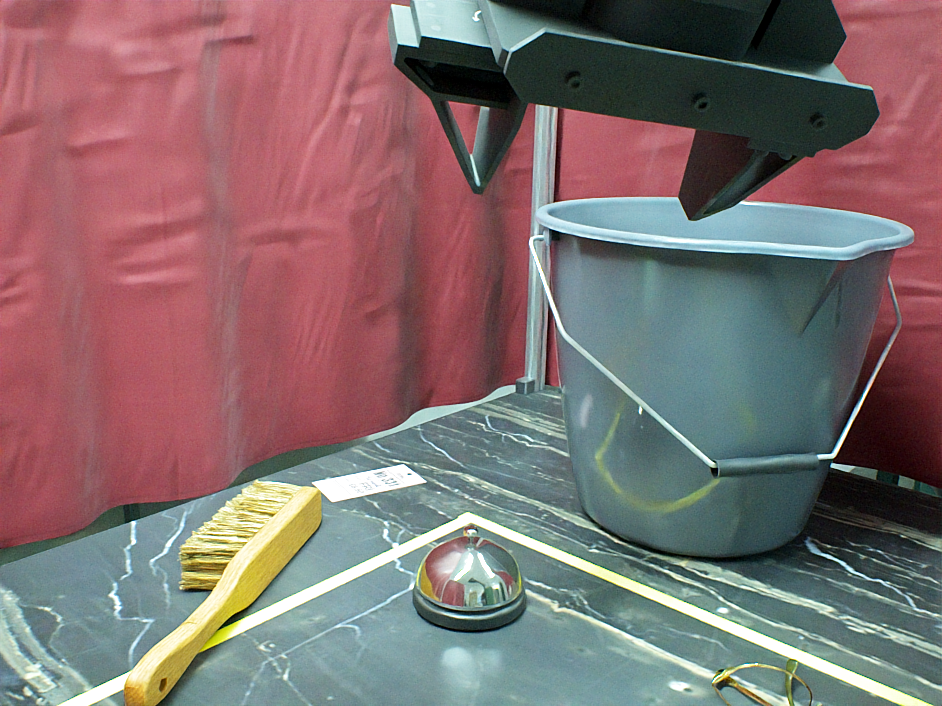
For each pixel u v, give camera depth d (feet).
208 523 2.407
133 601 2.269
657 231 3.064
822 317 2.240
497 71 0.906
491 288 3.789
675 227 3.067
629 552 2.574
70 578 2.369
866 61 2.926
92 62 2.446
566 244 2.449
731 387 2.280
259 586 2.292
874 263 2.269
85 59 2.439
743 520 2.451
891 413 3.135
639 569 2.482
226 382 2.890
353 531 2.660
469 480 3.033
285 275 3.069
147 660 1.858
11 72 2.257
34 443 2.490
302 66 2.923
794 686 1.998
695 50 0.857
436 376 3.709
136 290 2.634
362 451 3.258
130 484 2.787
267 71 2.855
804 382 2.300
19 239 2.350
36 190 2.357
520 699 1.934
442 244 3.566
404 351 3.489
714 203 1.088
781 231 2.952
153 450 2.773
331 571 2.434
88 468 2.645
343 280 3.181
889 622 2.255
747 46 0.898
